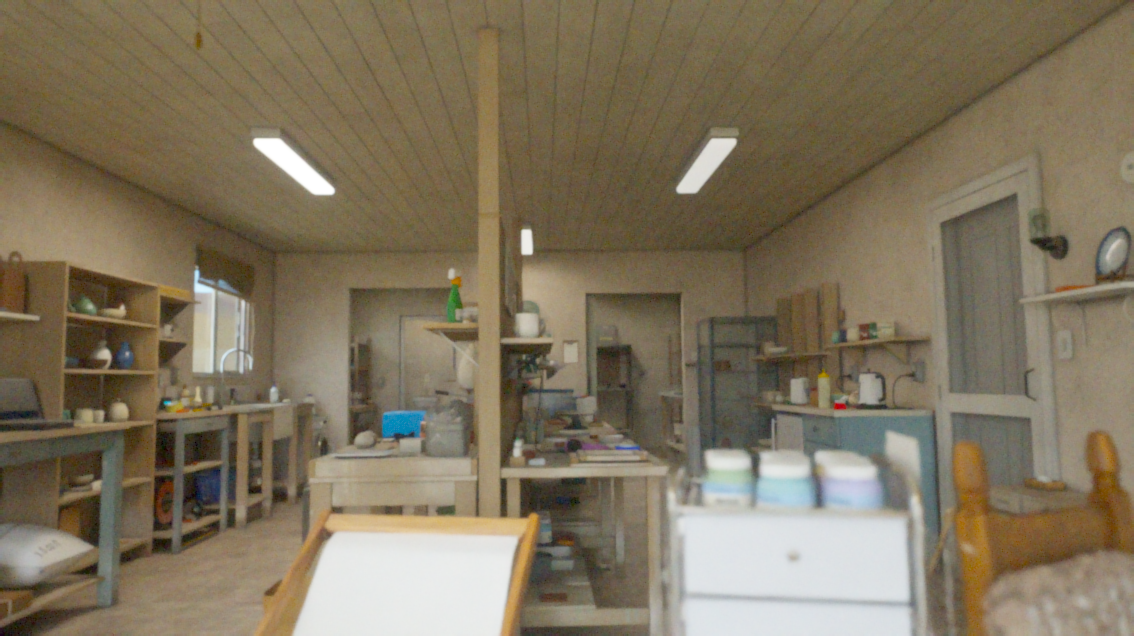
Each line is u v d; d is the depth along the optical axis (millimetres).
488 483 3019
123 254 5444
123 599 4053
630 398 11998
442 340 12593
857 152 4991
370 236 7690
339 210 6511
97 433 3840
